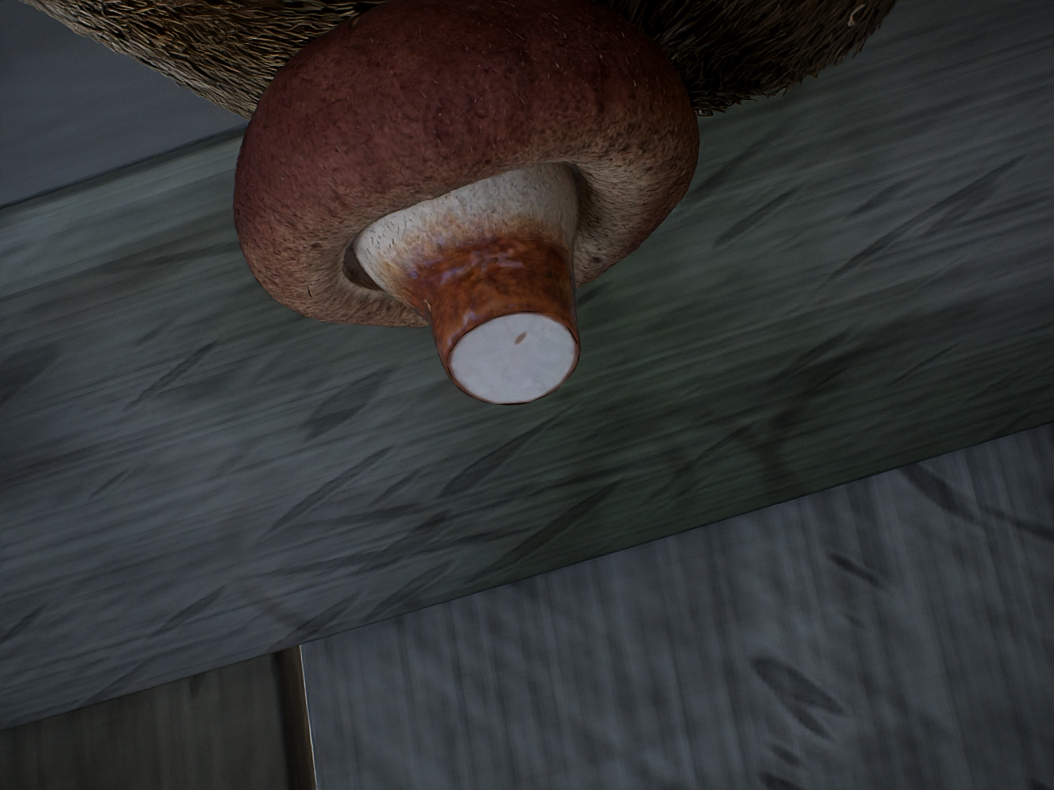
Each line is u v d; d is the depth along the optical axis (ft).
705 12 1.149
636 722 1.792
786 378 1.692
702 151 1.517
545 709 1.815
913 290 1.640
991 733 1.716
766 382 1.693
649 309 1.621
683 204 1.550
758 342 1.660
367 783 1.828
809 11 1.163
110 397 1.618
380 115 1.017
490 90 1.017
